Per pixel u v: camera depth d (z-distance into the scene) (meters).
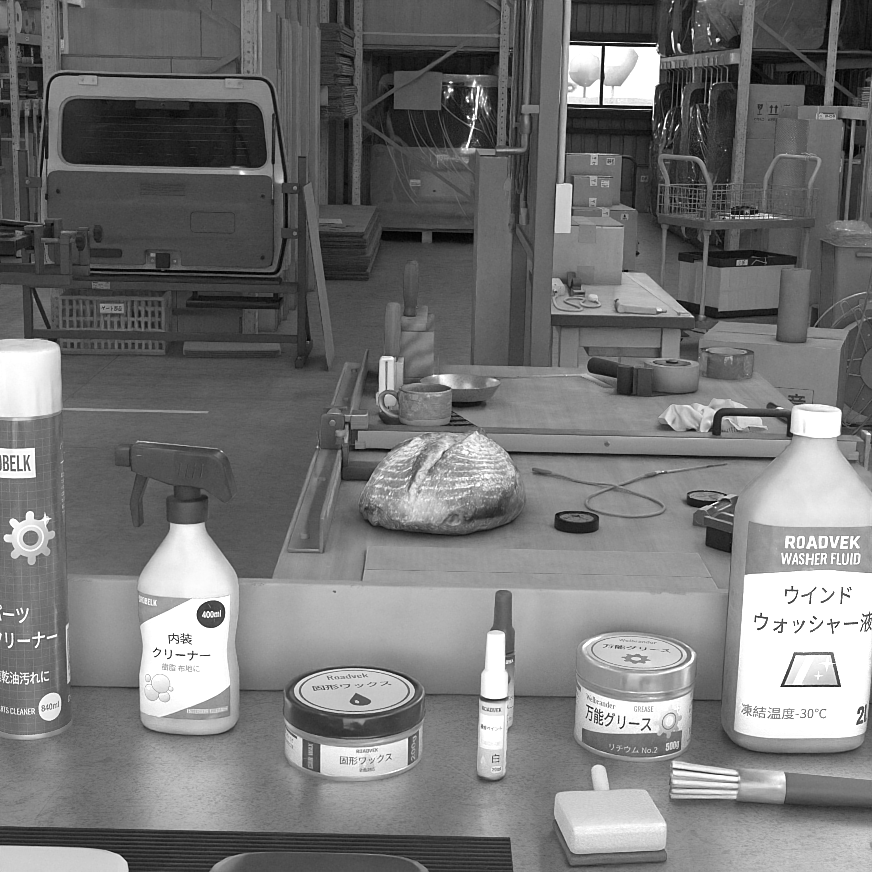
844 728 1.274
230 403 6.855
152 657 1.279
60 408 1.241
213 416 6.581
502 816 1.159
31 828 1.117
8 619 1.251
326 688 1.256
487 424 2.741
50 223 5.123
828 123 10.247
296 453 5.958
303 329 7.831
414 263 3.241
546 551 1.981
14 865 1.027
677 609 1.368
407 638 1.375
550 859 1.096
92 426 6.341
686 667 1.256
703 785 1.179
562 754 1.269
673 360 3.081
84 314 8.291
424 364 3.081
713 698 1.386
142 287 7.728
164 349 8.003
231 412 6.669
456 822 1.147
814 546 1.235
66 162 7.729
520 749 1.277
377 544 2.011
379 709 1.216
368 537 2.041
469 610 1.369
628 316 4.107
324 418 2.493
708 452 2.513
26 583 1.244
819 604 1.247
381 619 1.371
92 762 1.234
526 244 4.485
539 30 4.258
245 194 7.657
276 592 1.366
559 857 1.099
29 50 13.457
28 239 4.843
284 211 7.753
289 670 1.382
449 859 1.088
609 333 4.159
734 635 1.280
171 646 1.271
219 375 7.500
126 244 7.719
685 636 1.373
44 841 1.099
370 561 1.923
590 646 1.298
